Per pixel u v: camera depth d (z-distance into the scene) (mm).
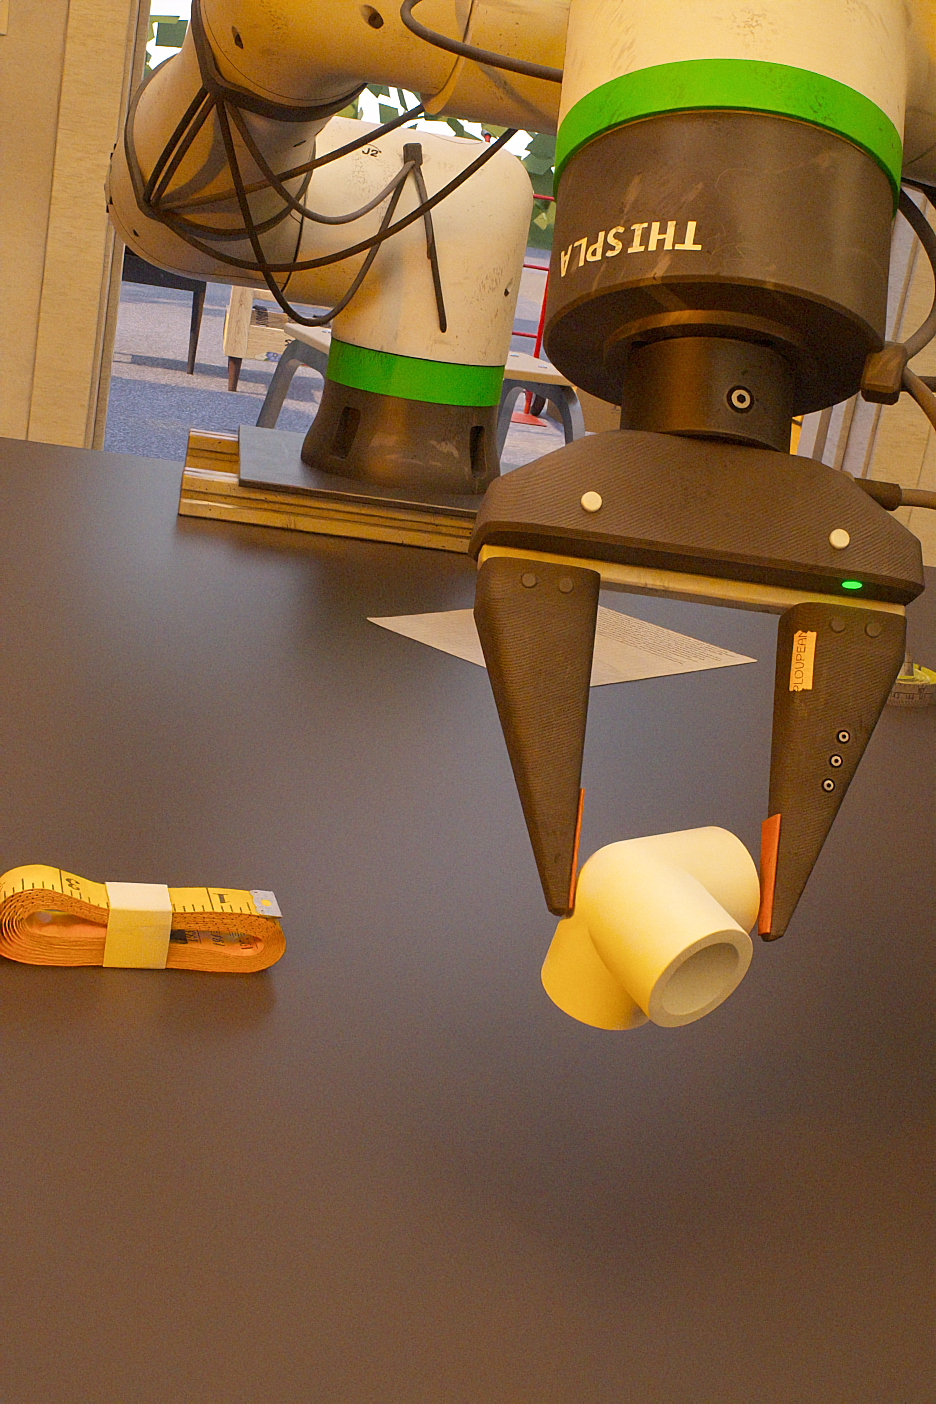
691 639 1228
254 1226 492
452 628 1150
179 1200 498
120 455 1537
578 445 521
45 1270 459
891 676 528
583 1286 490
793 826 518
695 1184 550
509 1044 618
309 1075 575
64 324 2107
